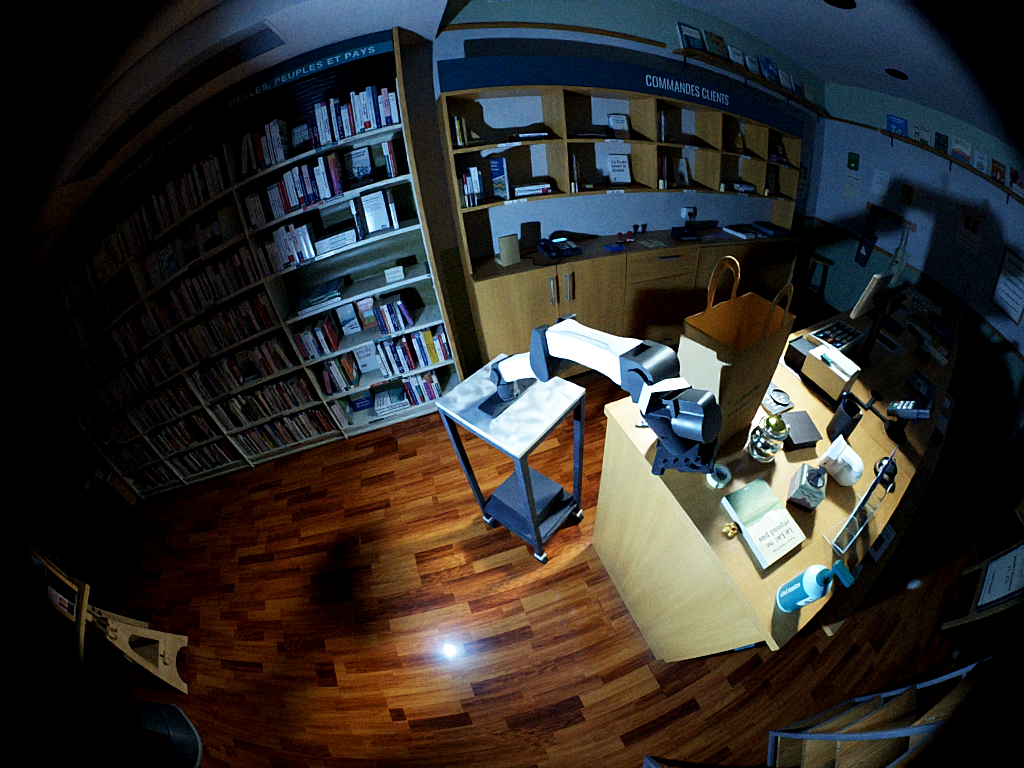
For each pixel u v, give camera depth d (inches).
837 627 18.34
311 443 78.65
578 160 69.15
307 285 63.66
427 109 51.38
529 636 44.51
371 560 55.64
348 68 34.35
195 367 54.73
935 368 32.25
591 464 71.78
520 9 40.22
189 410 55.60
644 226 86.48
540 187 63.97
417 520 63.22
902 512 24.94
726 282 90.30
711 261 83.18
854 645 27.56
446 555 57.10
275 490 68.13
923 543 35.04
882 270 84.03
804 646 32.37
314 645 39.54
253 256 46.78
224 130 30.82
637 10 43.90
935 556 30.58
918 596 26.65
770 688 28.65
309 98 36.78
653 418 18.78
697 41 50.46
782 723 22.16
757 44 52.21
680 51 51.50
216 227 41.64
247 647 34.71
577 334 22.56
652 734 28.00
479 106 54.20
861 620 30.76
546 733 30.41
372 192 57.21
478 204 61.24
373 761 23.01
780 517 21.44
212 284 45.42
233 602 42.01
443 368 91.78
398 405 83.02
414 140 54.90
